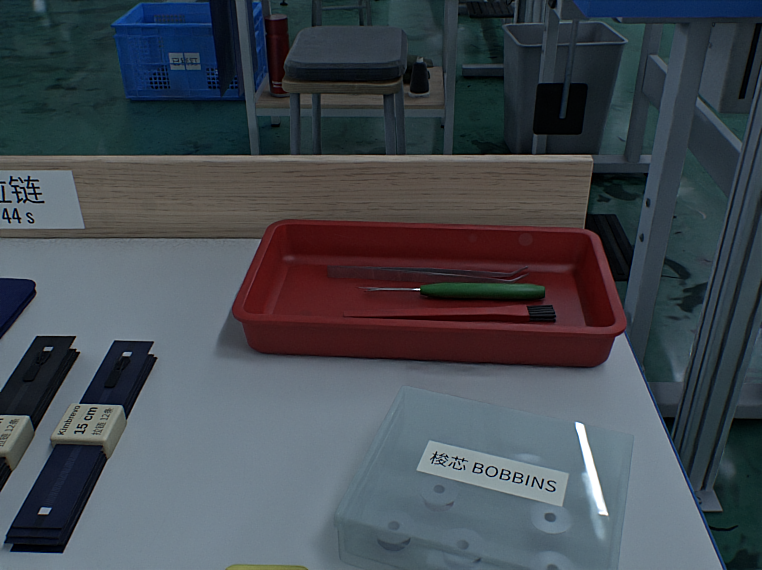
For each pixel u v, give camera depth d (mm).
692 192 2211
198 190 633
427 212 639
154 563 378
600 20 3904
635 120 2206
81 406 453
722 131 1620
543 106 1497
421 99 2301
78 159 624
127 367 488
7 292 568
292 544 387
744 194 1008
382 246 606
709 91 1202
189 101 2923
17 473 430
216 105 2881
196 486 420
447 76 2212
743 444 1354
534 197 630
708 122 1682
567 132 1523
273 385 492
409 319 541
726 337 1110
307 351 510
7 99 2964
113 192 636
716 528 1197
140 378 490
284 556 381
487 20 3928
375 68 1551
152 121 2745
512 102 2368
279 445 446
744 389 1401
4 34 3793
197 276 605
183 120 2750
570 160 613
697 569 372
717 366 1139
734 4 953
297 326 498
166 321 553
